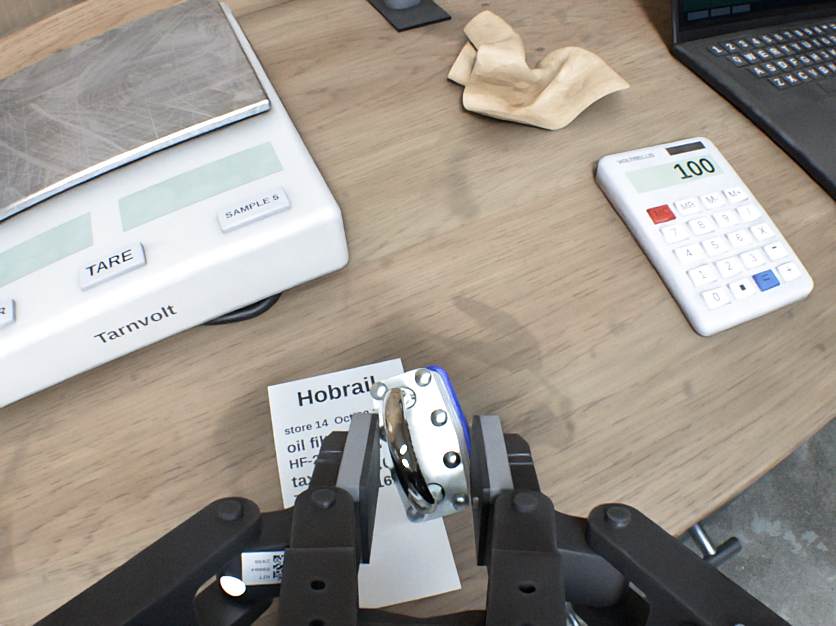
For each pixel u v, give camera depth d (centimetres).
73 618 8.3
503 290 37.4
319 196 34.2
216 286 33.5
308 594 9.0
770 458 29.9
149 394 33.9
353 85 50.6
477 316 36.4
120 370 34.9
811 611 99.6
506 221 40.7
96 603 8.8
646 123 46.7
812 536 109.4
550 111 47.3
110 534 28.9
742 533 112.2
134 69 41.7
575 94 46.6
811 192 41.9
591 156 44.3
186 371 34.8
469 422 32.4
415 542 28.6
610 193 40.8
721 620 8.6
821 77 49.0
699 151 41.8
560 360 34.4
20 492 30.1
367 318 36.6
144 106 38.5
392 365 34.6
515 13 57.5
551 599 8.9
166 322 33.7
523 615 8.6
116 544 28.6
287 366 34.8
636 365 33.9
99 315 30.9
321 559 9.8
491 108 46.7
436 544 28.5
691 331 35.1
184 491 30.4
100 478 30.8
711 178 40.3
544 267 38.3
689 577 9.7
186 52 42.4
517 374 34.0
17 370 30.6
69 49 45.3
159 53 42.7
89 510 29.6
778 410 31.6
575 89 47.0
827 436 122.9
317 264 36.0
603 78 46.0
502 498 12.4
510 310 36.5
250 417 33.0
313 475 14.0
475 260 38.8
